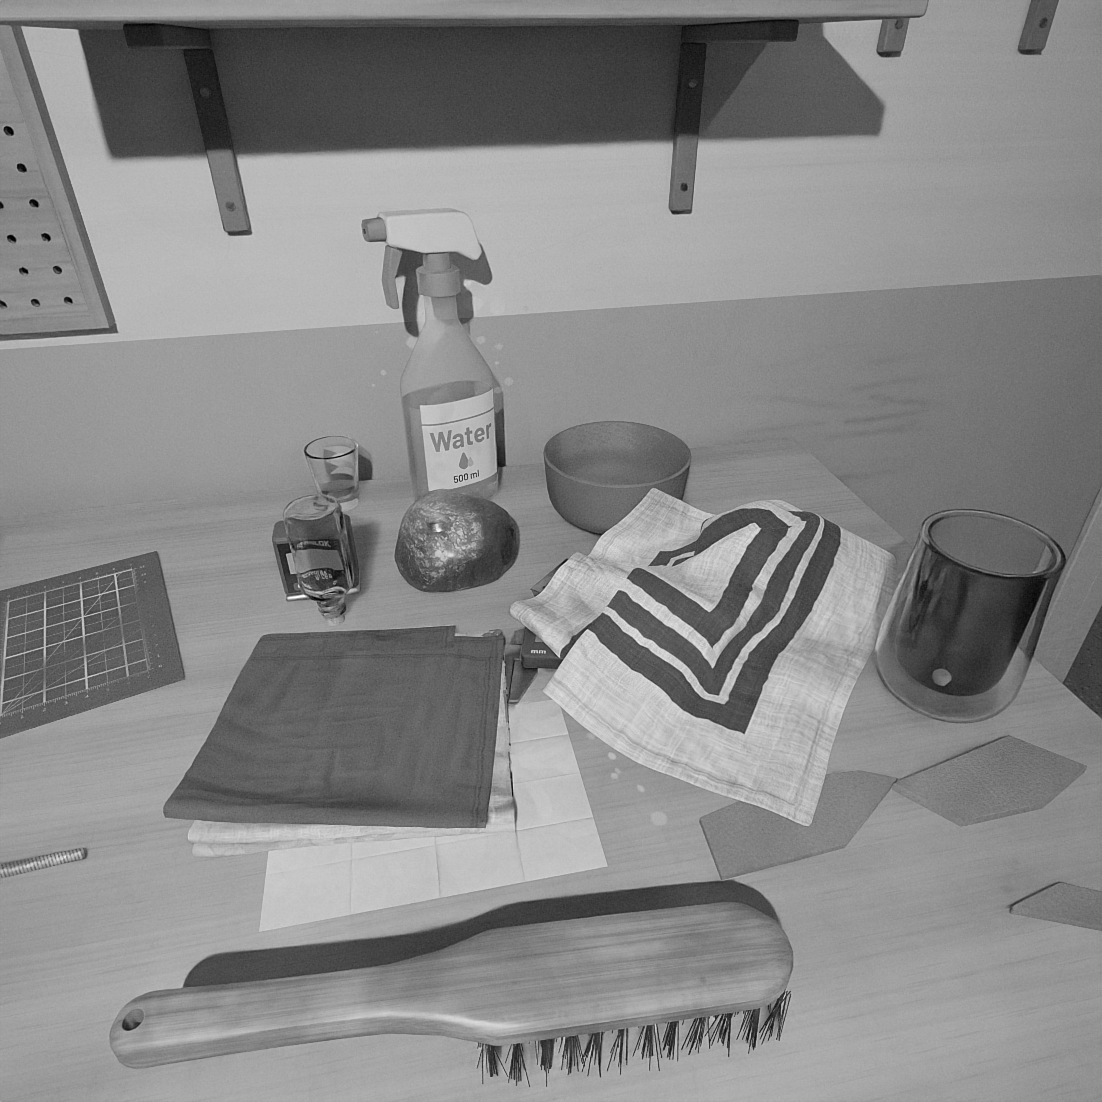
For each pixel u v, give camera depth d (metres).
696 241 0.723
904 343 0.827
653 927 0.317
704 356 0.789
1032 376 0.885
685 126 0.654
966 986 0.351
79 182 0.602
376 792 0.427
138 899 0.390
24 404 0.684
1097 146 0.750
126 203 0.616
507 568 0.620
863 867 0.402
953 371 0.860
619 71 0.633
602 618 0.519
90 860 0.409
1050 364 0.881
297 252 0.660
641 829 0.422
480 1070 0.324
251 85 0.589
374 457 0.778
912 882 0.394
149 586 0.613
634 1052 0.323
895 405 0.869
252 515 0.710
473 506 0.604
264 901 0.388
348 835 0.408
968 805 0.426
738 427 0.844
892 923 0.376
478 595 0.603
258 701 0.489
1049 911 0.376
